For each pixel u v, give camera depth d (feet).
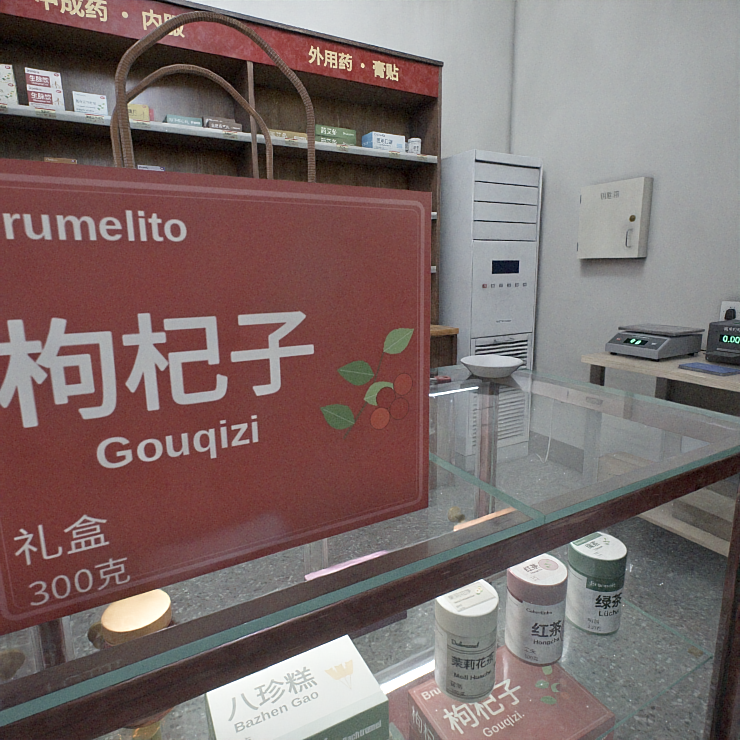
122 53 6.163
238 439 0.999
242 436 1.002
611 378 8.449
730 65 6.452
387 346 1.139
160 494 0.940
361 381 1.120
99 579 0.910
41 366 0.812
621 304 8.145
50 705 0.735
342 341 1.079
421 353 1.190
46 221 0.784
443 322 9.345
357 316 1.088
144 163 6.753
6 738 0.713
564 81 8.650
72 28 5.511
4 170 0.748
